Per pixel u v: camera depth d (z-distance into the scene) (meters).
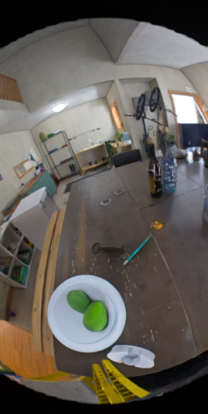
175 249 0.371
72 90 1.535
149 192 0.671
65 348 0.185
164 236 0.429
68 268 0.452
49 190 3.000
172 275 0.307
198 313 0.174
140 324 0.224
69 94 1.696
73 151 3.831
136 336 0.196
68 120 3.102
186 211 0.475
